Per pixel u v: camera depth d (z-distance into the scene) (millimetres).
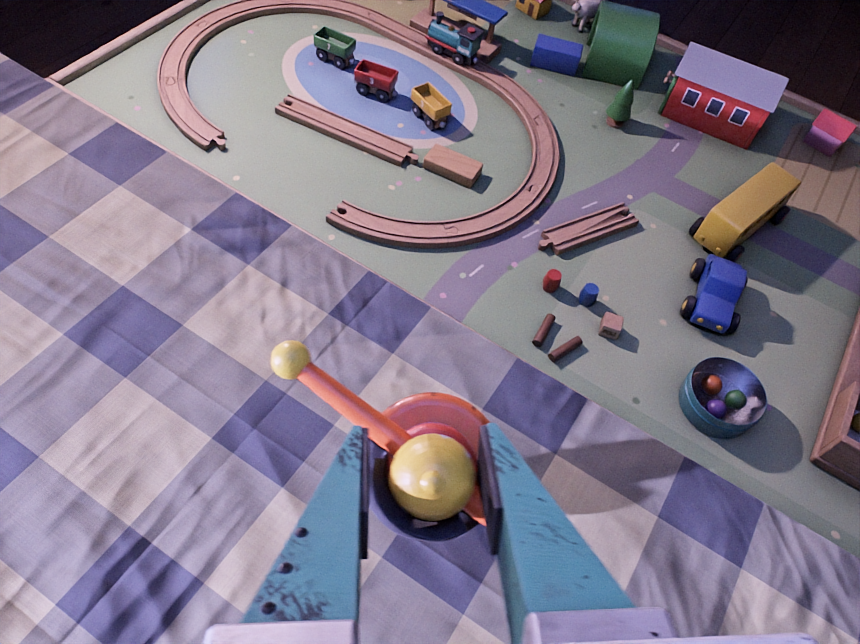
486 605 482
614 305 922
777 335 925
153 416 533
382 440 206
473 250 949
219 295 603
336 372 573
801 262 1008
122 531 482
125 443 518
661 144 1124
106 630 446
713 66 1092
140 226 636
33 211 632
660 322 915
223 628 138
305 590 151
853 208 1089
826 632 498
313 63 1140
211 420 537
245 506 502
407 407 221
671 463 561
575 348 876
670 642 122
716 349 900
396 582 484
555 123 1124
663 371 871
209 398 547
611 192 1046
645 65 1160
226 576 473
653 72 1236
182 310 590
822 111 1136
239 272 620
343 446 192
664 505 540
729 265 908
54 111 708
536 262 950
